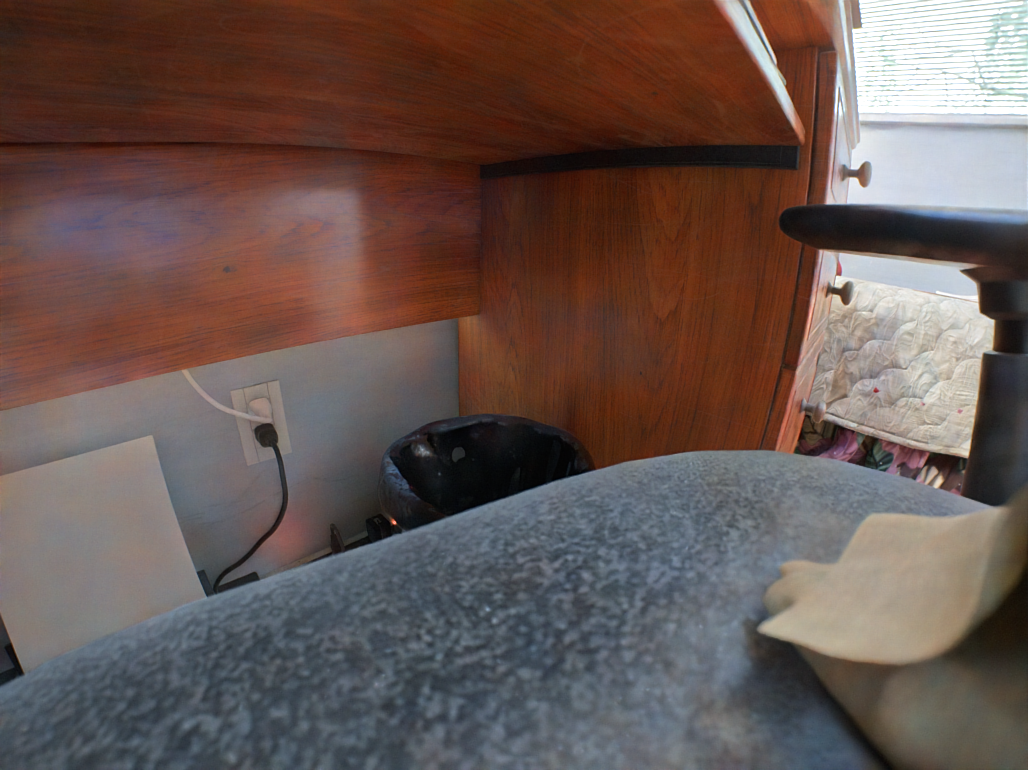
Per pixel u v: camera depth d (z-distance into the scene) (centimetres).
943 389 60.8
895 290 68.7
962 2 86.2
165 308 33.7
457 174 54.1
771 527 12.9
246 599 10.1
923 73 102.0
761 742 6.2
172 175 30.6
